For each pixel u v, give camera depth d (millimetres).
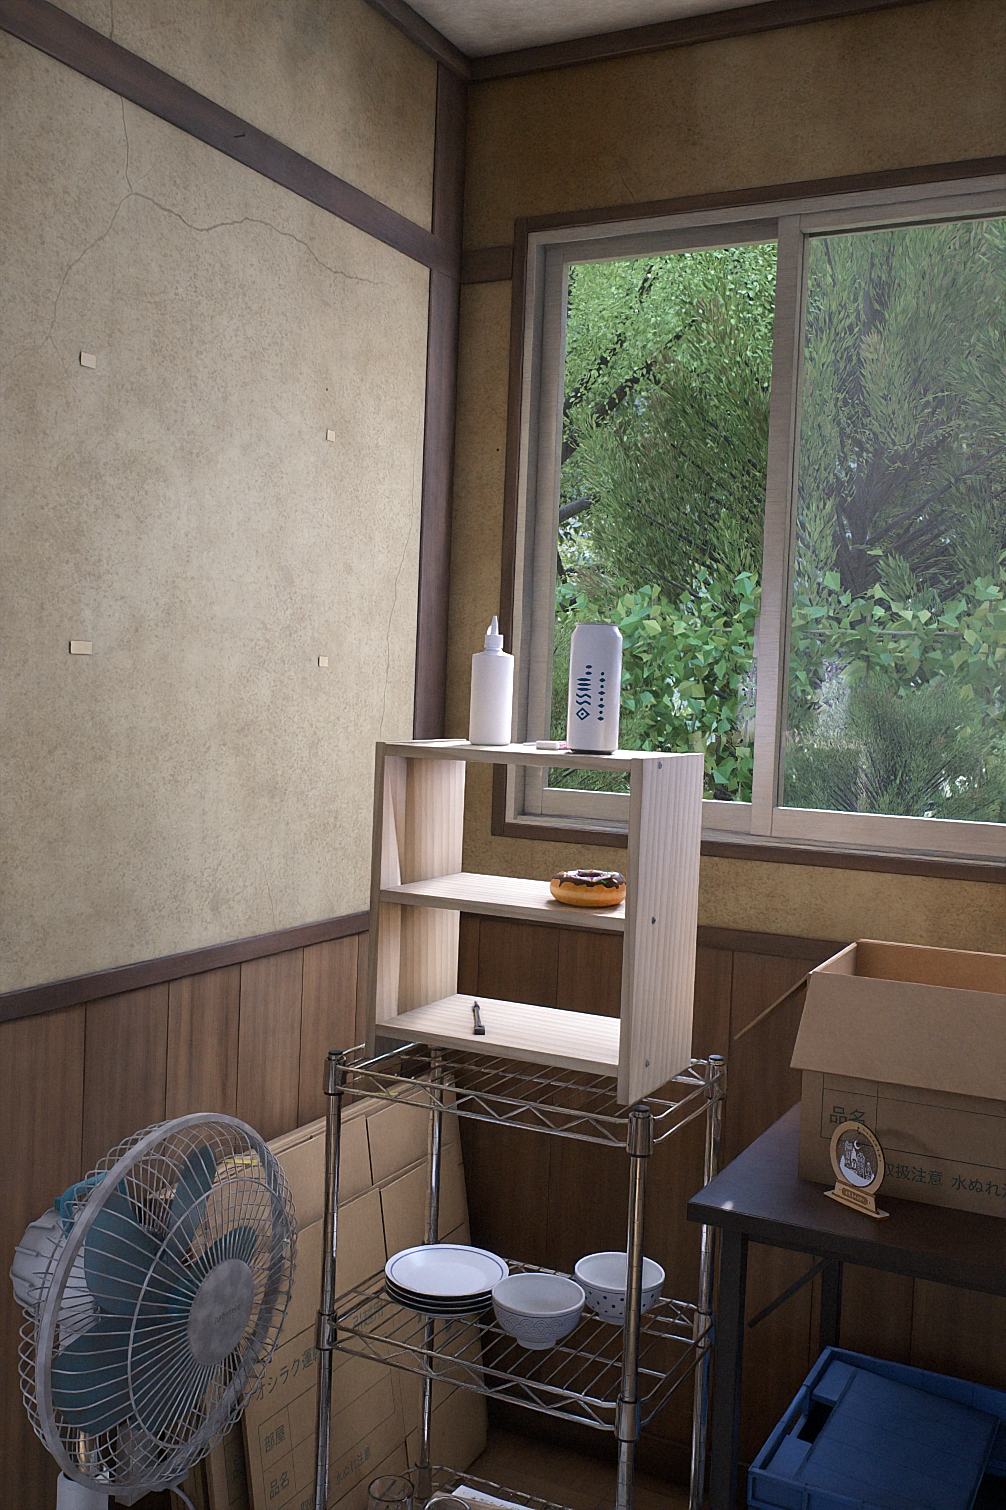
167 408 1887
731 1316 1712
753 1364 2343
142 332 1837
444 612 2569
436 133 2459
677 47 2364
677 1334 2404
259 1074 2150
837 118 2244
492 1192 2564
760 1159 1865
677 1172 2399
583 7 2316
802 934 2293
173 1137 1978
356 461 2297
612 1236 2456
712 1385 2377
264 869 2134
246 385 2034
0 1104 1690
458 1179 2498
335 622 2268
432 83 2445
